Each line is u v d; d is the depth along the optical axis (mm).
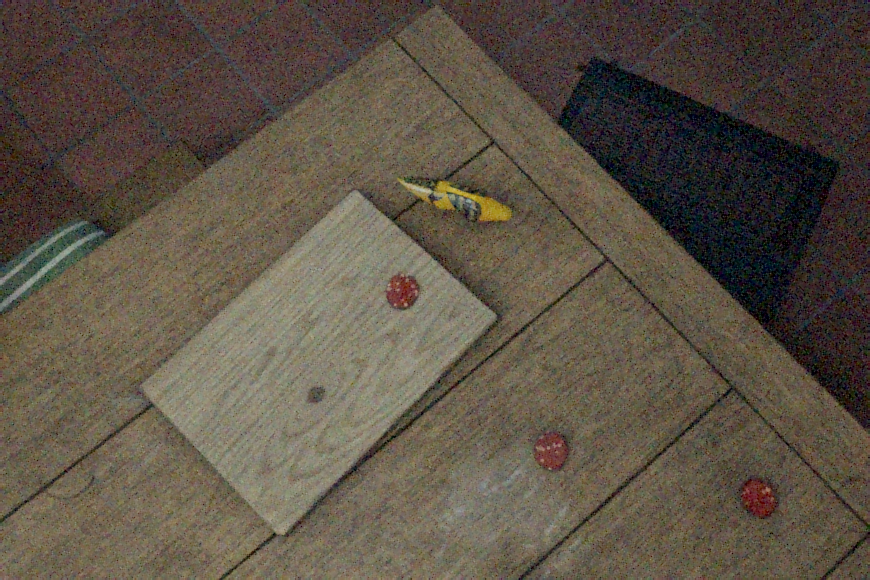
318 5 1995
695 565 878
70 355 957
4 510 907
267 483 893
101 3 2007
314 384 924
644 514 895
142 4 2005
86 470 918
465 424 926
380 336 939
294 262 967
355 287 957
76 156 1886
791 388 932
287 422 912
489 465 912
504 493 903
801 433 917
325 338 940
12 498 911
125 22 1990
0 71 1956
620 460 912
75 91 1936
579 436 920
